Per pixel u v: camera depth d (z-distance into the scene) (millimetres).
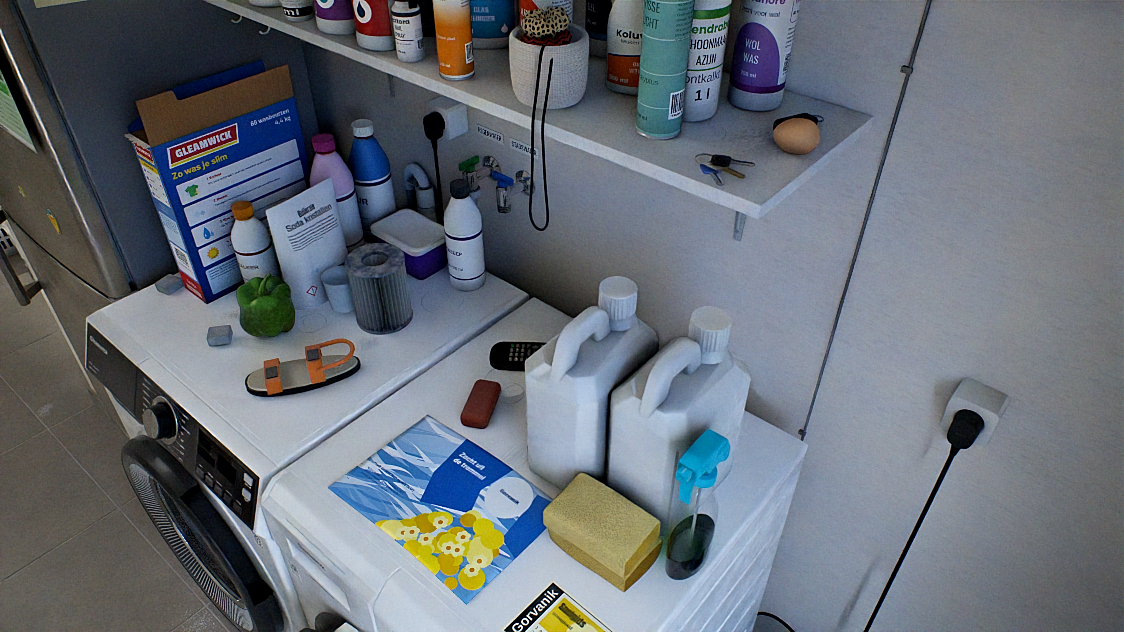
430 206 1735
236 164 1439
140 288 1645
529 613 1014
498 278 1593
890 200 1058
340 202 1544
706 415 1002
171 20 1471
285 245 1414
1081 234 923
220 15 1538
